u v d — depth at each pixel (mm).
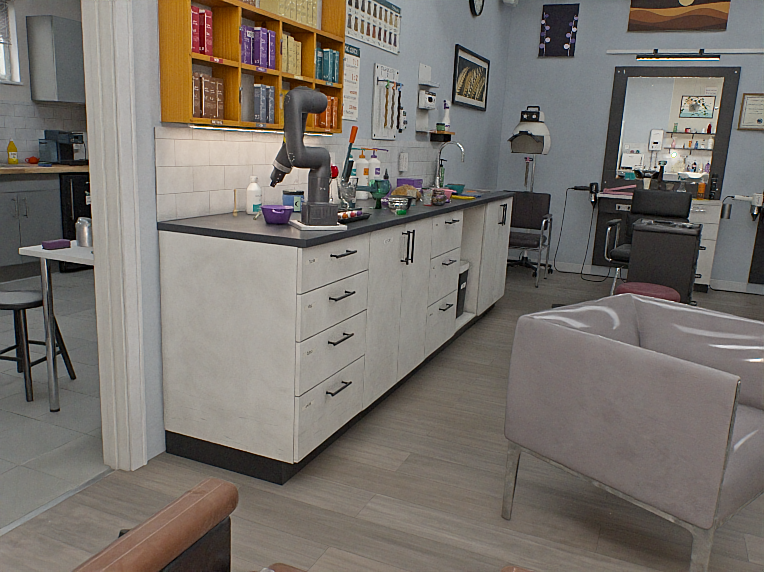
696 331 2234
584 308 2267
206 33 2342
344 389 2642
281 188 3141
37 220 5353
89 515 2156
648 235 3946
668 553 2106
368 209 3221
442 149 5277
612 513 2323
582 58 6526
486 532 2171
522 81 6795
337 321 2501
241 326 2337
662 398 1752
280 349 2288
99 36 2126
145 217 2354
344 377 2627
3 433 2697
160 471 2457
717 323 2222
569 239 6897
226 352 2386
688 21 6079
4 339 3870
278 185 3114
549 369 2020
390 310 2995
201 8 2469
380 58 3986
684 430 1716
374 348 2877
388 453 2688
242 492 2341
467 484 2473
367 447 2732
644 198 5310
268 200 3052
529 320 2074
